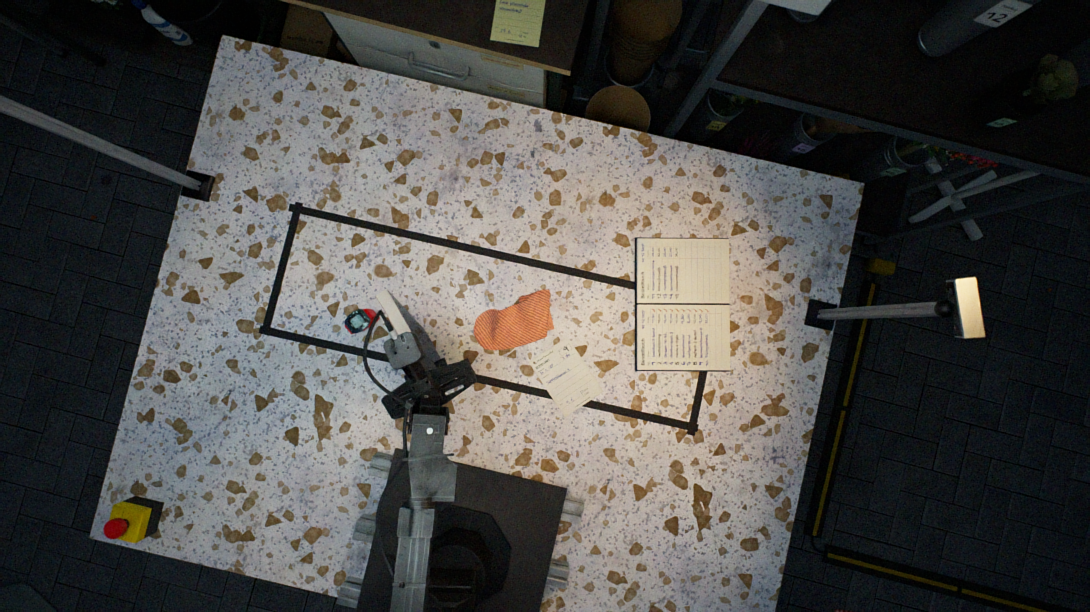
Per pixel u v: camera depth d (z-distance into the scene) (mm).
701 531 1003
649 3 1472
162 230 1837
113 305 1825
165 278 1019
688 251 1012
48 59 1860
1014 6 857
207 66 1637
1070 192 1131
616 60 1524
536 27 967
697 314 1007
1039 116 1046
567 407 1010
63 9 1627
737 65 1048
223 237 1023
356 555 999
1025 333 1830
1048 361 1831
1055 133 1044
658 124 1713
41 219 1837
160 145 1848
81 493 1803
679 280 1010
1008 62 1050
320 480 1004
